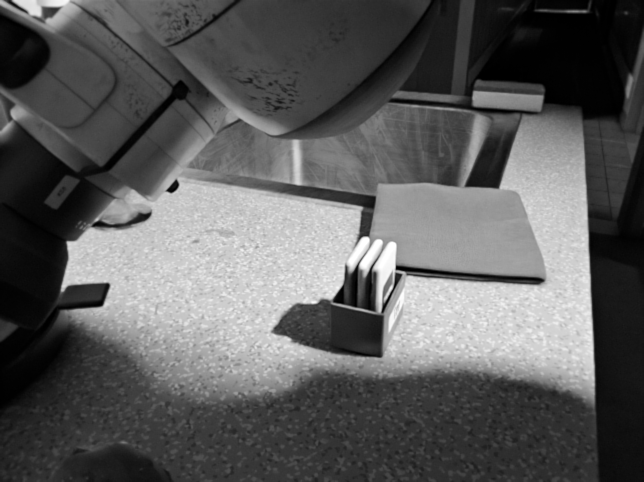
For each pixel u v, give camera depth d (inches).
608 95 183.01
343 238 20.37
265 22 6.46
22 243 9.06
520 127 32.46
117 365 14.29
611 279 83.28
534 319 15.93
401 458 11.66
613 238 94.79
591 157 130.47
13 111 9.60
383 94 7.63
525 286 17.46
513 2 262.20
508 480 11.17
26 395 13.36
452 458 11.65
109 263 18.87
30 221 9.49
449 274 17.88
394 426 12.43
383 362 14.33
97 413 12.83
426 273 17.95
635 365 66.35
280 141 39.40
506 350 14.73
